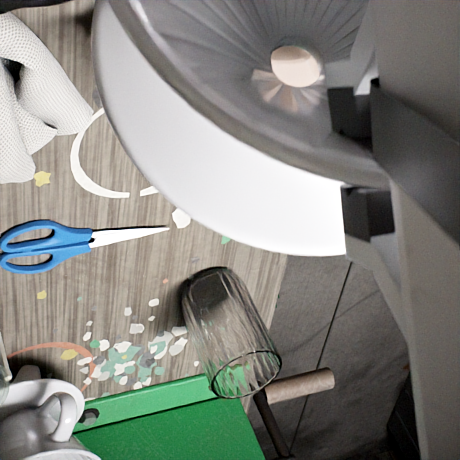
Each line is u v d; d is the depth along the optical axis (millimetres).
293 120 182
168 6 182
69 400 782
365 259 177
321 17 257
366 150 172
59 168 710
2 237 732
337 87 179
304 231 230
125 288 834
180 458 937
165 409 980
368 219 173
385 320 2758
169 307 875
